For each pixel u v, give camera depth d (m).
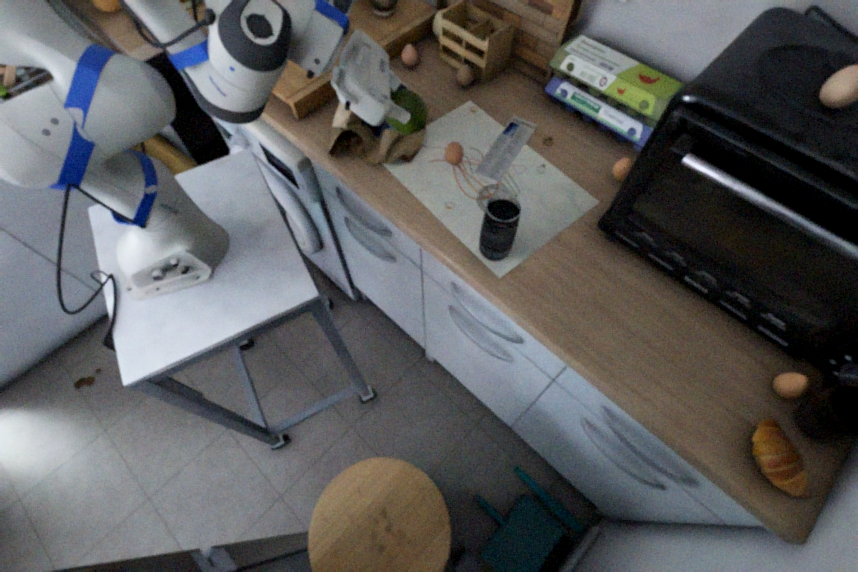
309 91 1.019
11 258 1.363
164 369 0.786
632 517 1.139
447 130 1.024
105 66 0.568
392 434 1.575
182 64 0.598
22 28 0.519
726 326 0.779
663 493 0.893
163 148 1.463
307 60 0.620
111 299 0.844
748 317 0.736
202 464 1.534
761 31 0.656
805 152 0.537
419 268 1.051
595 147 0.992
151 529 1.439
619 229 0.817
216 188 0.974
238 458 1.542
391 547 0.884
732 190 0.568
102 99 0.567
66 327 1.663
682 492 0.825
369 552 0.880
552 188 0.936
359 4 1.188
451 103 1.068
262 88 0.579
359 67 0.643
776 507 0.641
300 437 1.574
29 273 1.433
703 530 0.869
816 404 0.645
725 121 0.579
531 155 0.982
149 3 0.564
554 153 0.984
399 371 1.686
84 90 0.556
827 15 0.642
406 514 0.912
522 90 1.088
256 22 0.526
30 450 1.563
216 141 2.294
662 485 0.870
